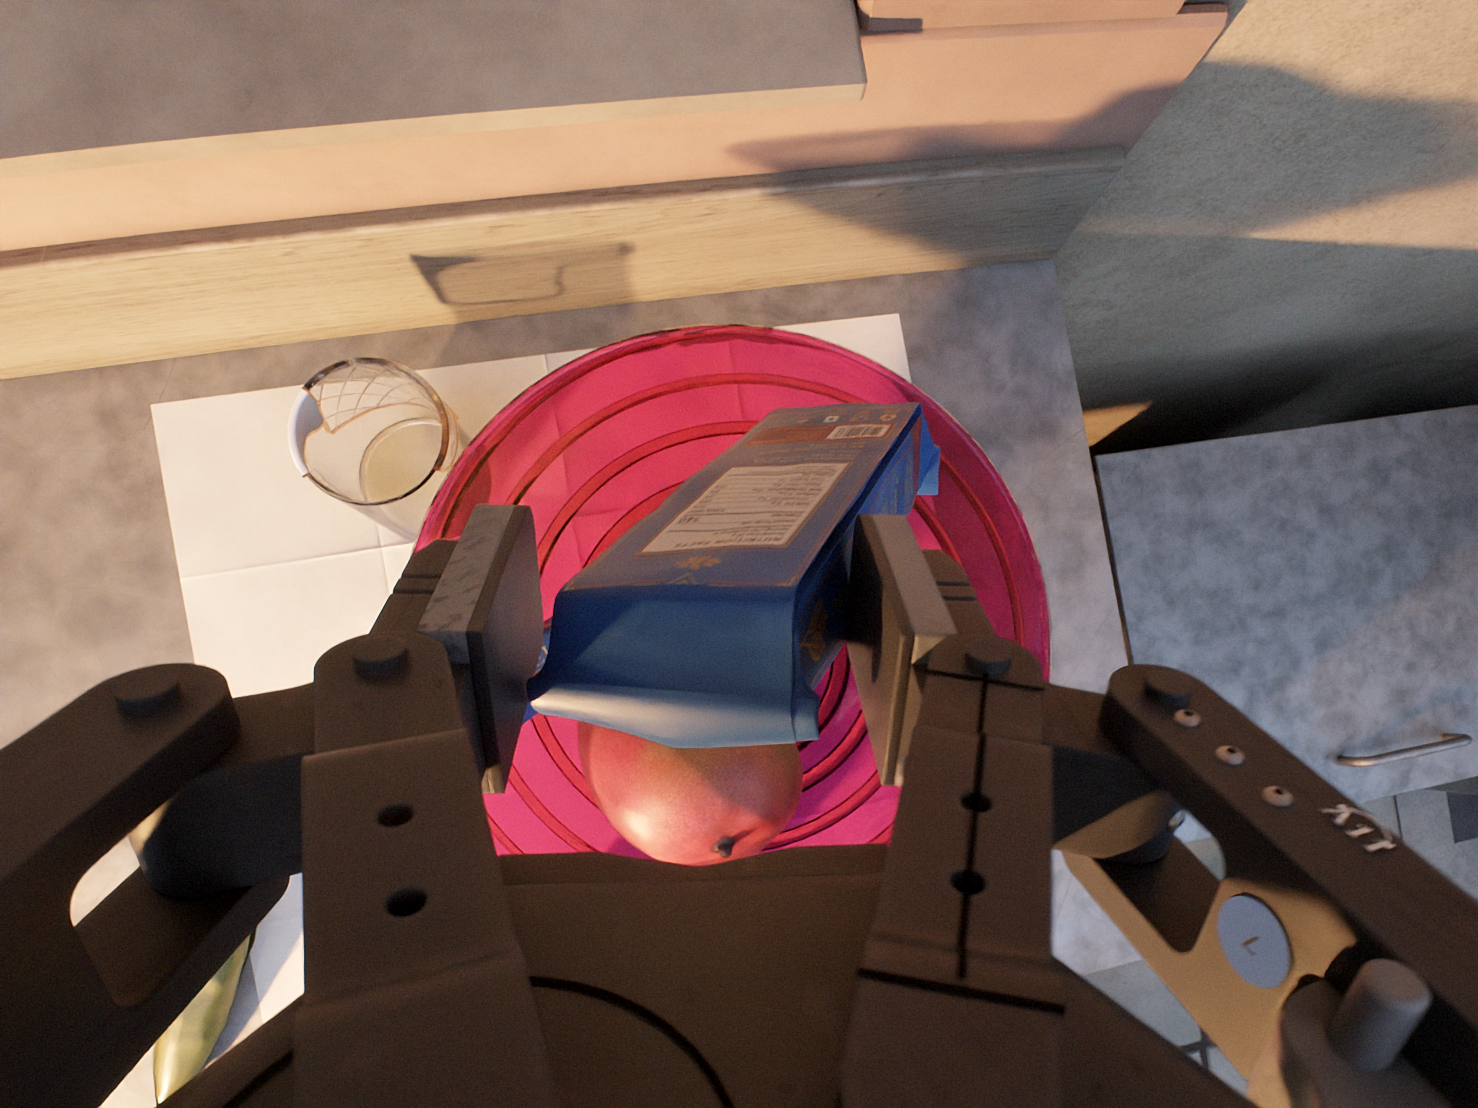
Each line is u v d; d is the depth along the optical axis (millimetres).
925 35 409
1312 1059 73
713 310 606
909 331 629
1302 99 534
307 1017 51
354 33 352
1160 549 905
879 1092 50
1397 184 668
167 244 442
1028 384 642
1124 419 1257
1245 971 88
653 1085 59
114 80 337
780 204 509
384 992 53
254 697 93
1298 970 82
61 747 77
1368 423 948
